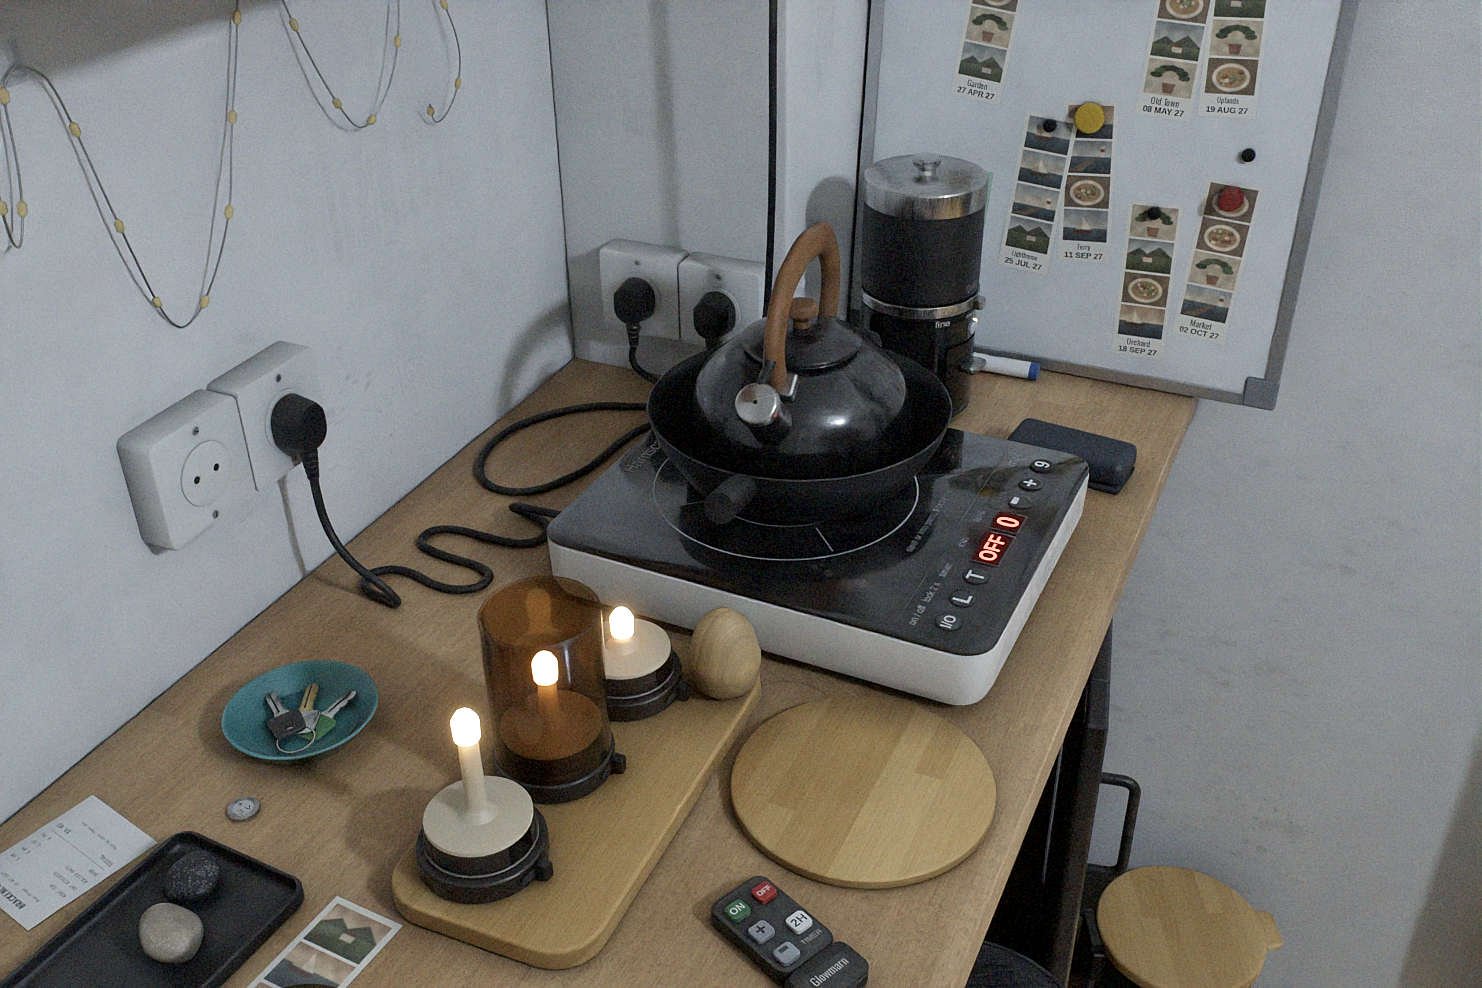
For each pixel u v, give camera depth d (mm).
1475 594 1452
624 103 1326
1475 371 1347
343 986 817
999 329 1455
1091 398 1399
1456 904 1640
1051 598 1123
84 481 939
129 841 915
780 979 811
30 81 839
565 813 907
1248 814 1701
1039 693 1026
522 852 858
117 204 916
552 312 1439
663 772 938
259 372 1035
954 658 971
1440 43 1228
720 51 1260
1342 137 1297
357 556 1185
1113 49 1305
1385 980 1734
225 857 895
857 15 1364
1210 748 1679
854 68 1387
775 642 1038
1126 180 1345
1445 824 1595
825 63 1316
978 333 1466
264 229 1041
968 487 1144
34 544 912
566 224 1419
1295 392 1429
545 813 908
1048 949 1501
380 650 1078
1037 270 1414
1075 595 1126
